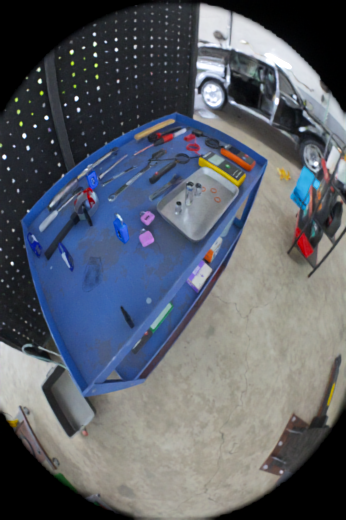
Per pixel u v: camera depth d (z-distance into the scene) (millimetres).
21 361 849
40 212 463
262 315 1171
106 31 229
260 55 3046
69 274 364
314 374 872
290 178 2122
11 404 573
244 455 663
